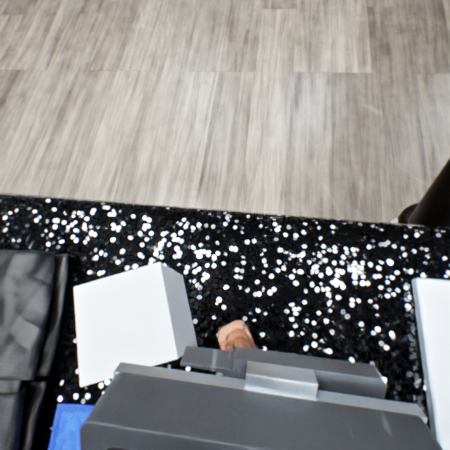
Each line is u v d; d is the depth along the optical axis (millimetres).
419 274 229
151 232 265
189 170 1151
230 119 1222
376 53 1272
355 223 250
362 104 1182
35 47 1520
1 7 1680
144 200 1123
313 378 87
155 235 263
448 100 1148
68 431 212
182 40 1426
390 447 71
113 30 1506
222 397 82
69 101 1354
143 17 1519
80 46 1487
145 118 1270
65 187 1181
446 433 184
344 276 234
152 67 1380
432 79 1192
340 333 220
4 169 1247
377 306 224
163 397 80
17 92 1411
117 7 1571
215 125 1218
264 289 237
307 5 1426
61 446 209
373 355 212
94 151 1233
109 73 1394
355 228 247
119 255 260
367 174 1068
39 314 225
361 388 91
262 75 1292
